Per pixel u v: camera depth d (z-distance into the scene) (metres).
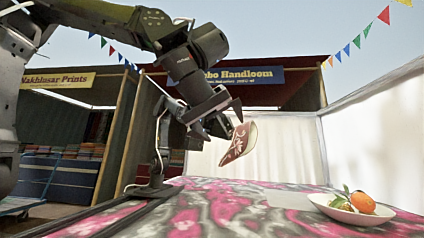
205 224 0.418
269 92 3.985
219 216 0.477
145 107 3.274
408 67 0.589
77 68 3.418
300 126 1.302
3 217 2.124
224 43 0.276
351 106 0.930
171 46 0.284
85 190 2.753
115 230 0.348
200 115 0.272
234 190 0.838
